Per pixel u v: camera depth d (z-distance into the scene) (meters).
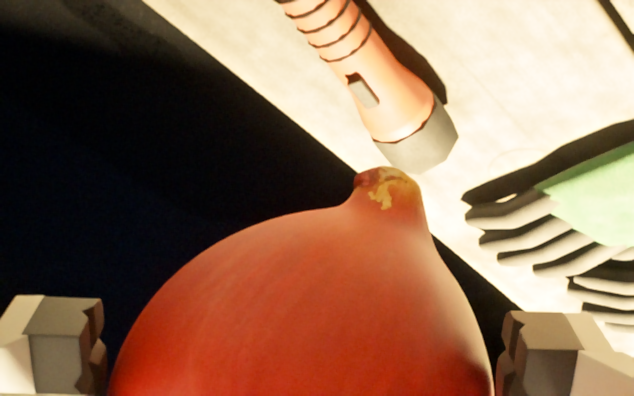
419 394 0.139
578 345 0.142
